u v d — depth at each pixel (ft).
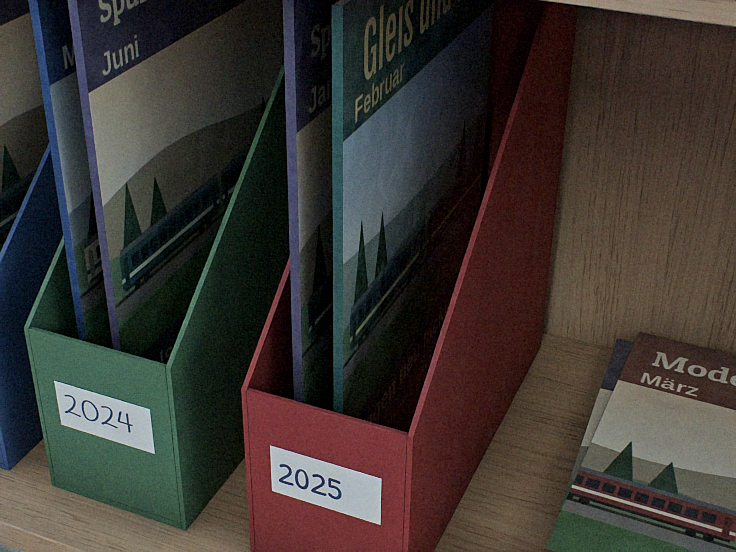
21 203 2.130
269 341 1.830
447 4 1.858
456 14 1.913
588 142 2.309
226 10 2.044
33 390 2.171
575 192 2.376
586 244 2.425
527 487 2.130
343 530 1.854
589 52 2.217
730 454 2.117
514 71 2.218
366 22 1.552
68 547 1.990
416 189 1.919
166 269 2.046
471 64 2.059
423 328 2.144
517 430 2.274
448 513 2.026
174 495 1.988
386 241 1.832
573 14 2.088
